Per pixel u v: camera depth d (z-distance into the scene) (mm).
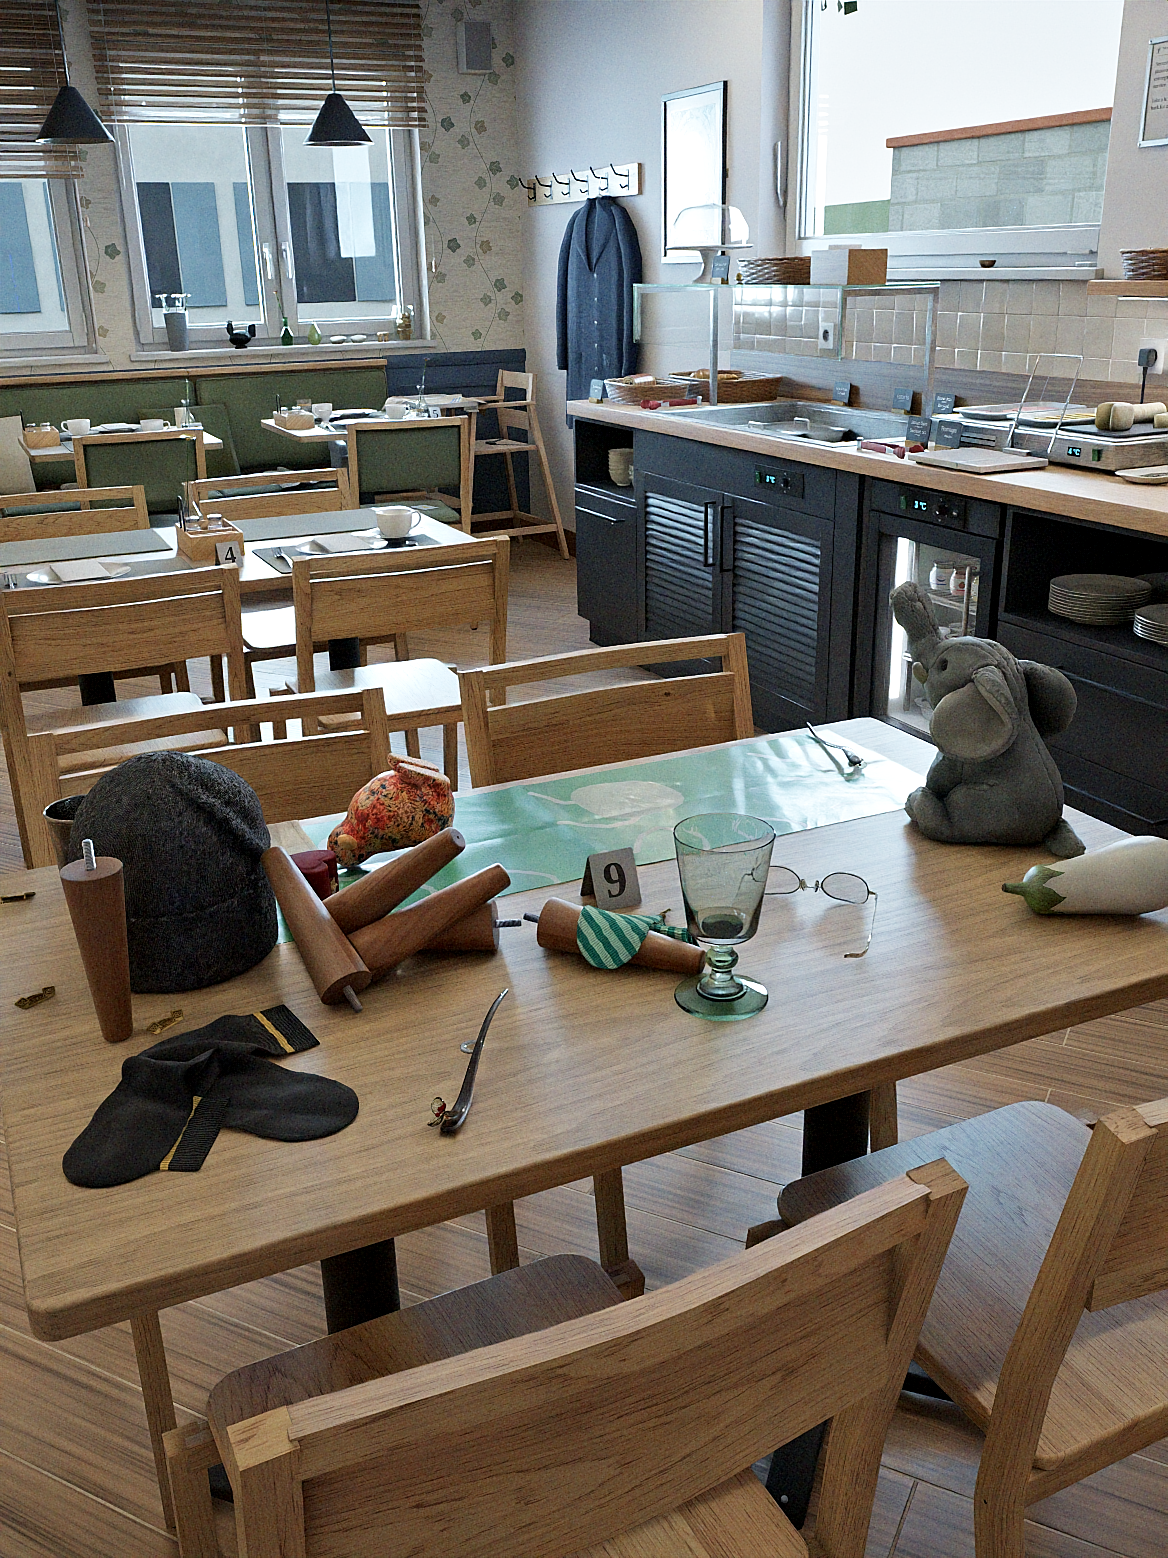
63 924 1405
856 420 4422
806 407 4654
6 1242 2084
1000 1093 2394
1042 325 3751
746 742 1884
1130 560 3219
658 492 4496
